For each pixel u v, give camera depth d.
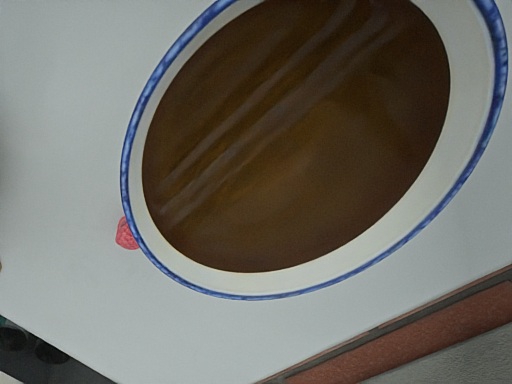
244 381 0.312
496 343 0.297
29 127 0.189
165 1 0.151
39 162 0.201
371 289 0.237
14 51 0.167
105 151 0.194
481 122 0.115
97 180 0.205
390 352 0.372
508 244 0.209
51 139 0.192
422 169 0.135
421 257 0.219
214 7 0.101
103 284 0.254
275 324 0.265
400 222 0.143
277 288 0.167
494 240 0.208
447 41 0.109
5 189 0.213
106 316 0.275
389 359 0.369
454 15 0.102
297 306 0.252
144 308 0.266
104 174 0.202
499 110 0.112
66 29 0.160
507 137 0.173
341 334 0.266
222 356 0.293
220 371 0.306
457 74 0.114
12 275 0.256
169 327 0.277
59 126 0.187
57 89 0.176
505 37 0.100
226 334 0.276
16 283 0.261
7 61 0.170
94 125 0.186
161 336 0.284
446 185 0.130
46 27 0.160
